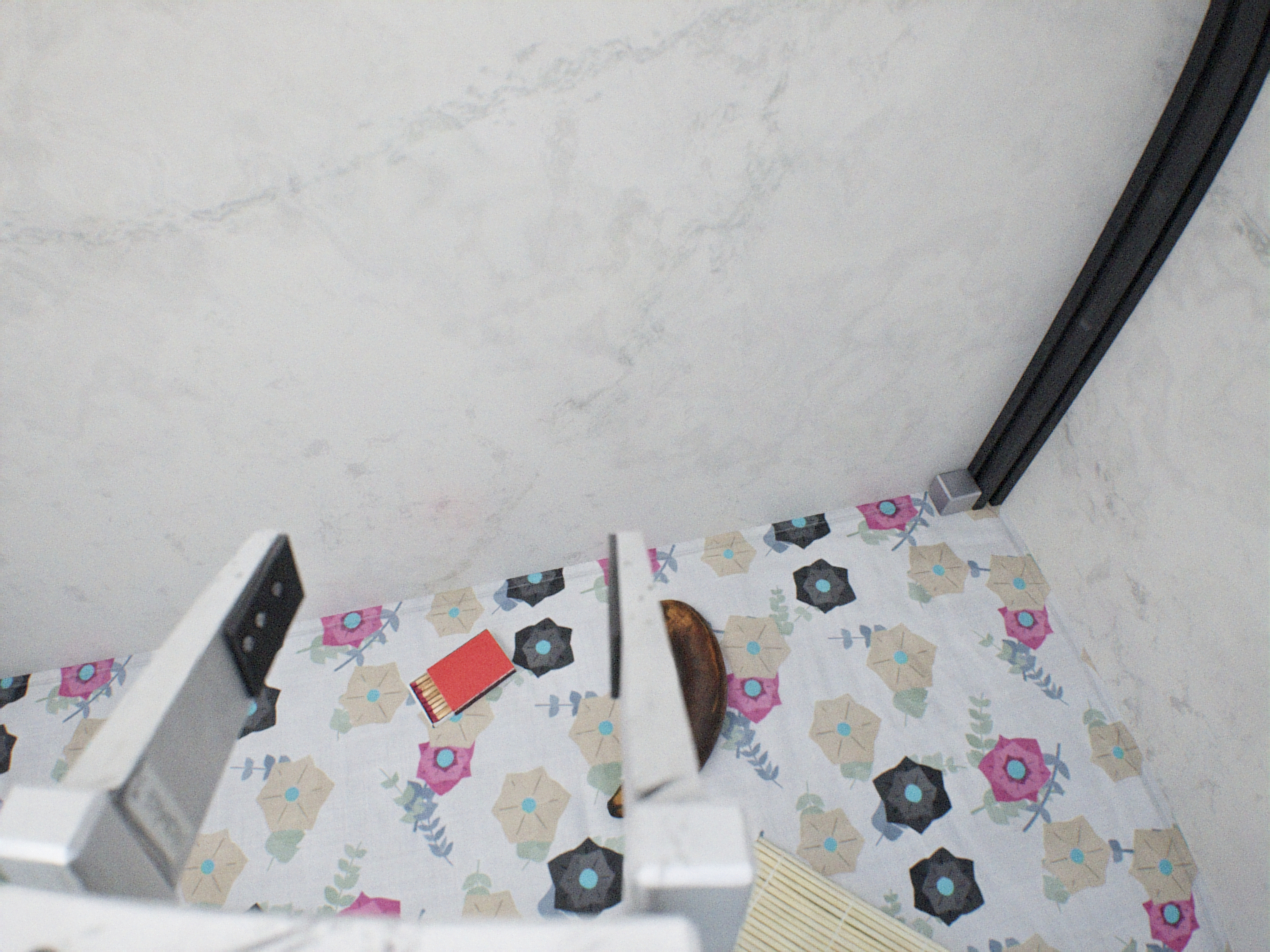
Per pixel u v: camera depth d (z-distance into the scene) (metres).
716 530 0.583
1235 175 0.323
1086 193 0.368
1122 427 0.445
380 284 0.325
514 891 0.443
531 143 0.286
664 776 0.103
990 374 0.488
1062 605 0.540
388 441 0.411
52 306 0.289
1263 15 0.254
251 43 0.229
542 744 0.497
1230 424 0.362
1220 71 0.287
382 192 0.288
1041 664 0.515
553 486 0.483
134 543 0.433
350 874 0.450
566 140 0.288
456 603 0.561
